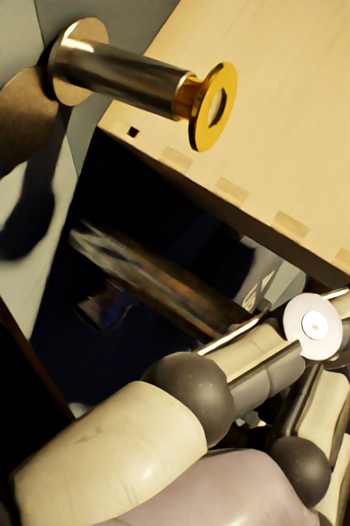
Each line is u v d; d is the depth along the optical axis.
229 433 0.168
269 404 0.160
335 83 0.190
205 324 0.216
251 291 0.409
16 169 0.195
